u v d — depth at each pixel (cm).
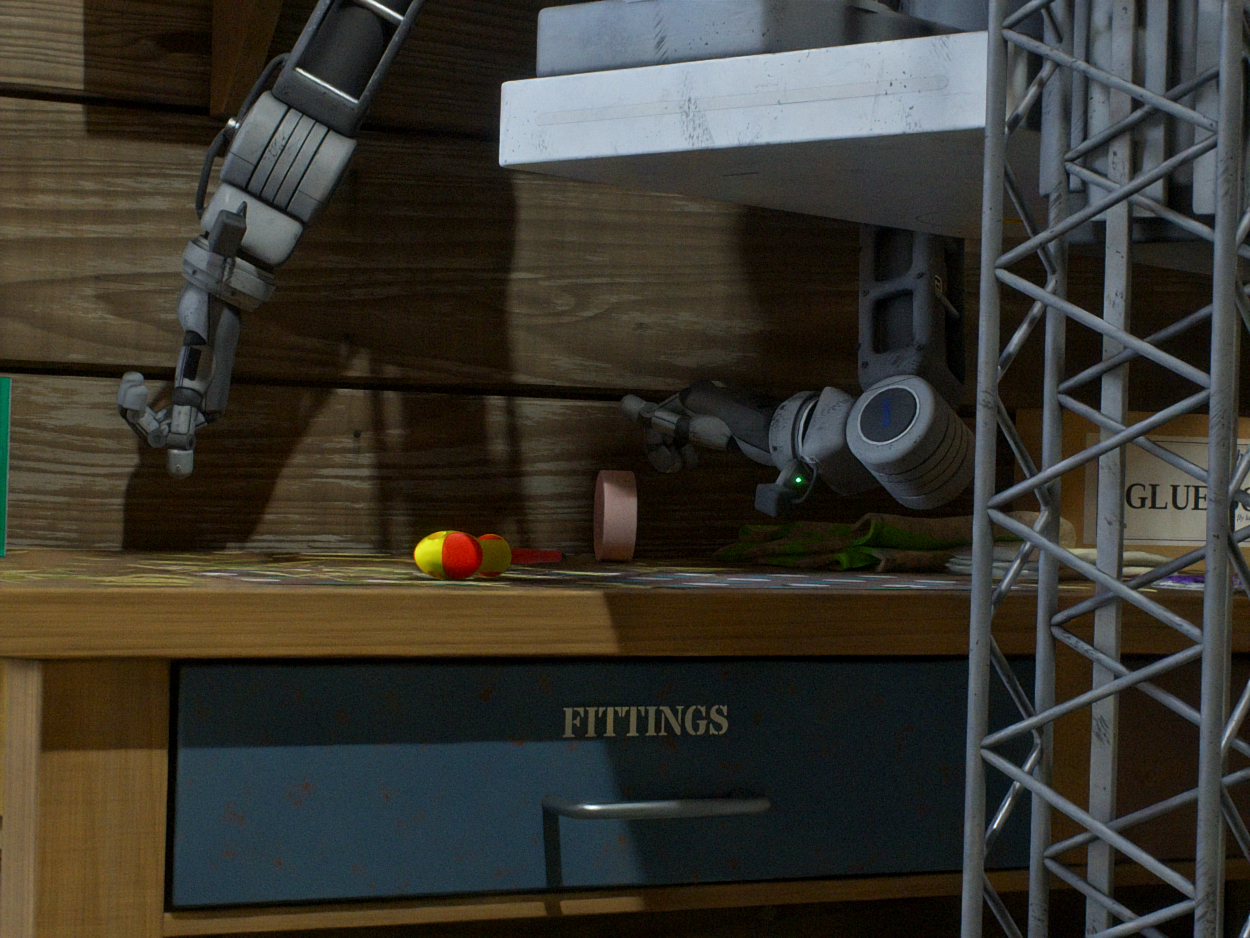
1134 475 217.9
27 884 136.6
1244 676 171.8
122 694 137.6
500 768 147.6
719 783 154.0
